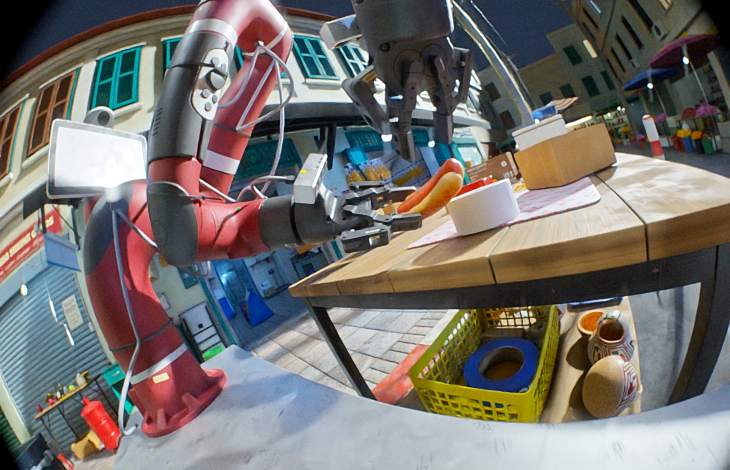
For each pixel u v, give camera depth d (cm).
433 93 19.1
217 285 683.0
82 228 140.9
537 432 8.5
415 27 10.7
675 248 7.0
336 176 416.4
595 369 35.4
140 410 20.0
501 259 18.8
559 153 29.3
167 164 18.0
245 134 37.6
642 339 50.6
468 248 24.7
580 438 6.4
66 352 99.3
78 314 127.7
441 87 17.2
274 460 13.3
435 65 14.9
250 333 367.8
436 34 11.3
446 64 15.1
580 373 48.0
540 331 65.2
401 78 15.5
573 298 16.4
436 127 23.0
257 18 22.1
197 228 22.4
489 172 120.5
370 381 130.5
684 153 146.0
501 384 55.5
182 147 18.4
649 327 51.4
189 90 17.0
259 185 566.8
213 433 18.0
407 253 37.2
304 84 391.7
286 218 30.4
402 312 211.5
